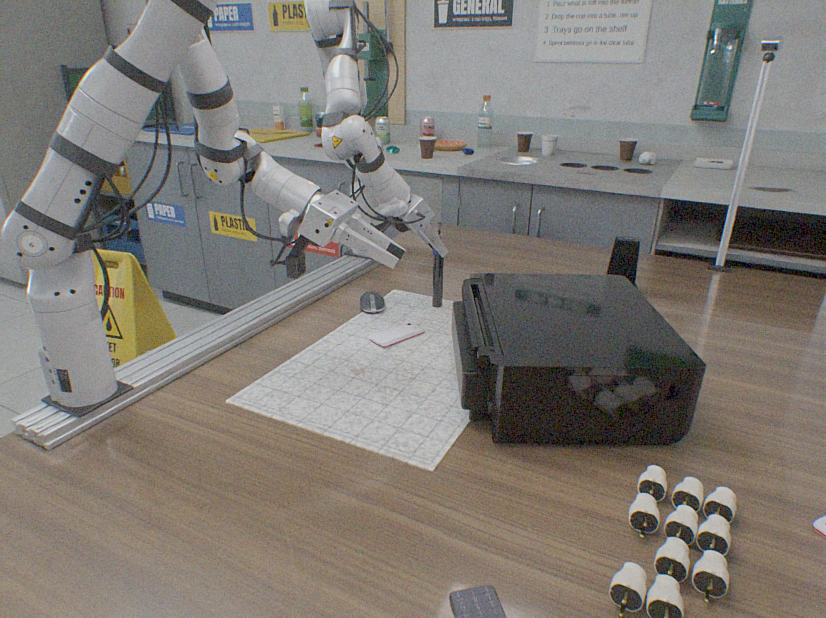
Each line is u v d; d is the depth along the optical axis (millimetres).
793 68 2012
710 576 656
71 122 783
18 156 3226
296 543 734
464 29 2513
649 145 2303
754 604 657
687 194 1751
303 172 2467
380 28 2678
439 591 670
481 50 2510
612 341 929
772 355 1209
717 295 1513
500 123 2583
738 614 645
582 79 2354
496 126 2597
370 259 1665
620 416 890
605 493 822
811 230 1975
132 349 2357
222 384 1086
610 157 2318
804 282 1606
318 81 2965
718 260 1693
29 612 640
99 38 3486
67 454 893
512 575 691
